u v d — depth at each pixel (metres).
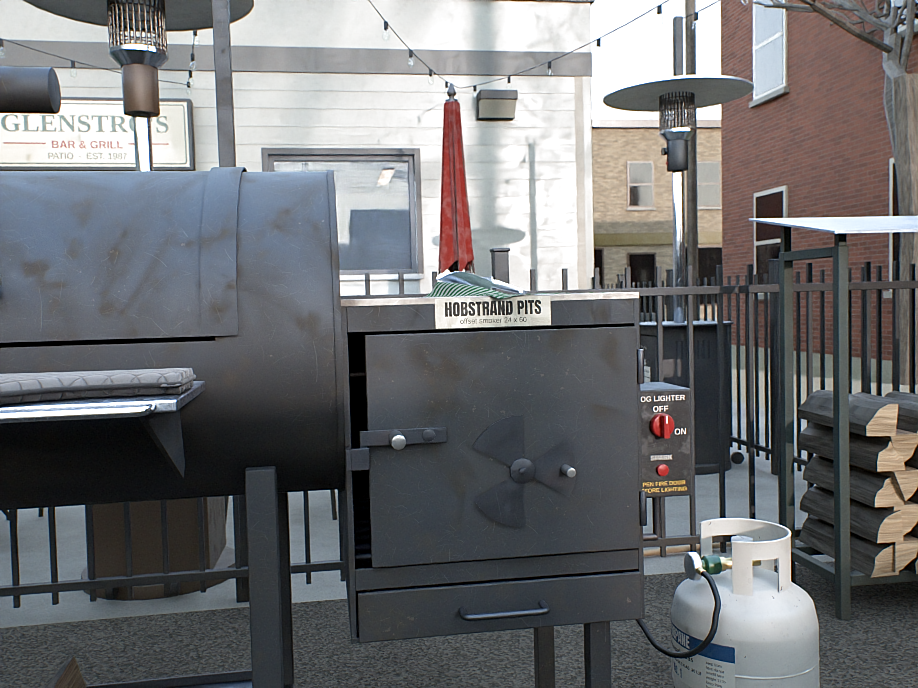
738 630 1.786
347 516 1.468
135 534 2.993
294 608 2.814
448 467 1.478
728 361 4.765
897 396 2.942
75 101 6.784
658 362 3.017
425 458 1.471
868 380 3.143
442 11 7.321
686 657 1.806
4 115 6.711
